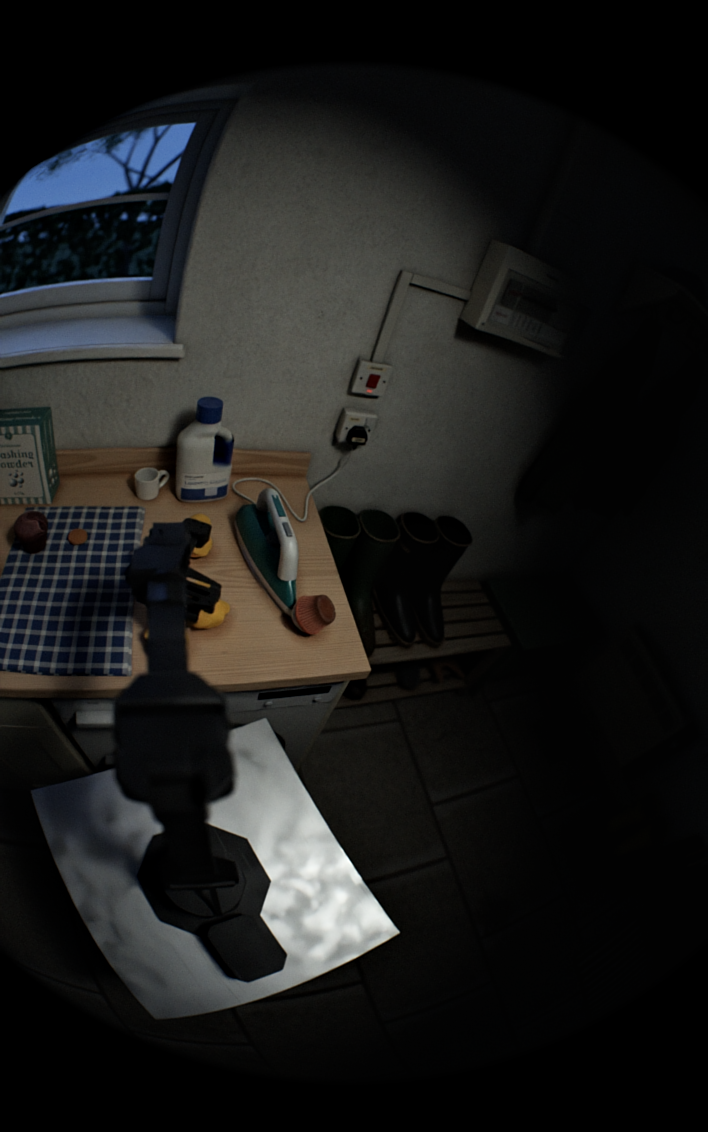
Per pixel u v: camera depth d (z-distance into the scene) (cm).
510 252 75.2
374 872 131.7
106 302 87.4
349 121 50.4
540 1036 71.7
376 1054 72.2
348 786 153.2
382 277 83.7
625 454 134.4
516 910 127.4
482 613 172.9
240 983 44.5
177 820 30.4
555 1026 76.1
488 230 77.2
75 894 46.4
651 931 115.2
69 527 85.8
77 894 46.6
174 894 47.7
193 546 65.7
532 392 118.4
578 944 114.9
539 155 58.2
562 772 177.2
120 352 78.4
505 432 128.4
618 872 138.2
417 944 113.6
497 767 172.8
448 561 145.1
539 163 60.5
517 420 125.7
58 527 84.8
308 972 48.9
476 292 87.6
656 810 138.2
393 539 129.8
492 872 138.6
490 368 109.2
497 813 157.5
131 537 89.0
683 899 107.3
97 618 73.9
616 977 95.2
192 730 33.7
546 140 53.2
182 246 81.7
